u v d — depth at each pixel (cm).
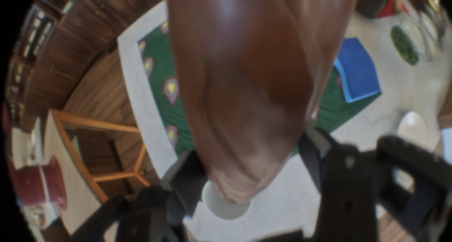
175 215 6.3
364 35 25.3
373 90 21.5
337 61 24.2
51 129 36.5
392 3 24.2
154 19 34.3
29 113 101.4
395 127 22.3
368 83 21.8
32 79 80.6
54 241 69.4
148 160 130.1
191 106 5.5
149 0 128.0
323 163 5.8
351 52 22.9
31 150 49.2
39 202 18.1
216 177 9.5
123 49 34.9
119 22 128.1
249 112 5.3
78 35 101.4
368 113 23.8
